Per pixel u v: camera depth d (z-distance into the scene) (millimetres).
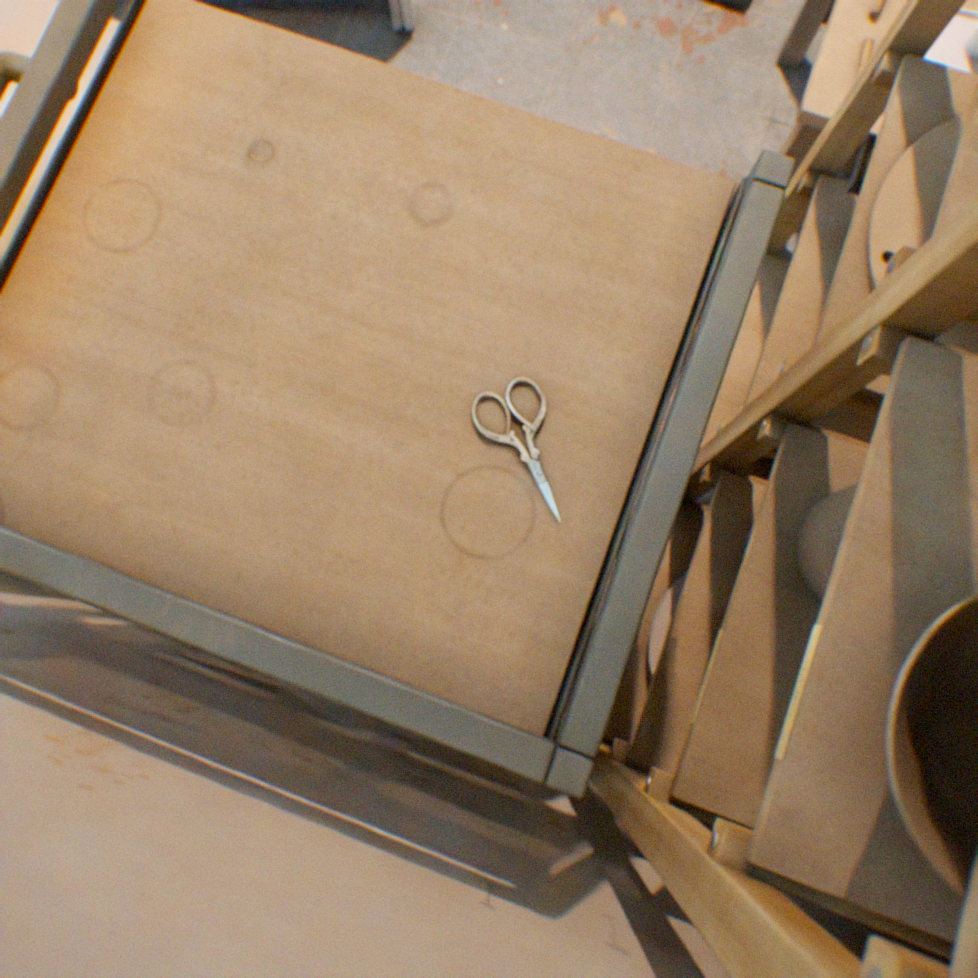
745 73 1714
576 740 529
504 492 598
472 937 469
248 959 344
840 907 454
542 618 582
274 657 540
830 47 1011
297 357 617
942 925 441
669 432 562
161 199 640
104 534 596
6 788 424
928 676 426
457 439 605
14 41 846
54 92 619
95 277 630
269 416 610
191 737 674
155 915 351
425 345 618
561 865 723
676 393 577
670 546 1077
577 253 628
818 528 630
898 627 468
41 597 1101
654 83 1713
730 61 1719
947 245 440
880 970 273
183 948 333
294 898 427
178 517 598
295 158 645
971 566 473
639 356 614
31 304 627
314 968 359
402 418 608
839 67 1006
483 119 648
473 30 1739
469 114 649
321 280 627
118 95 656
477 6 1749
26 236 640
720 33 1731
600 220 633
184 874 404
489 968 433
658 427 597
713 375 569
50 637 858
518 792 1012
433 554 591
